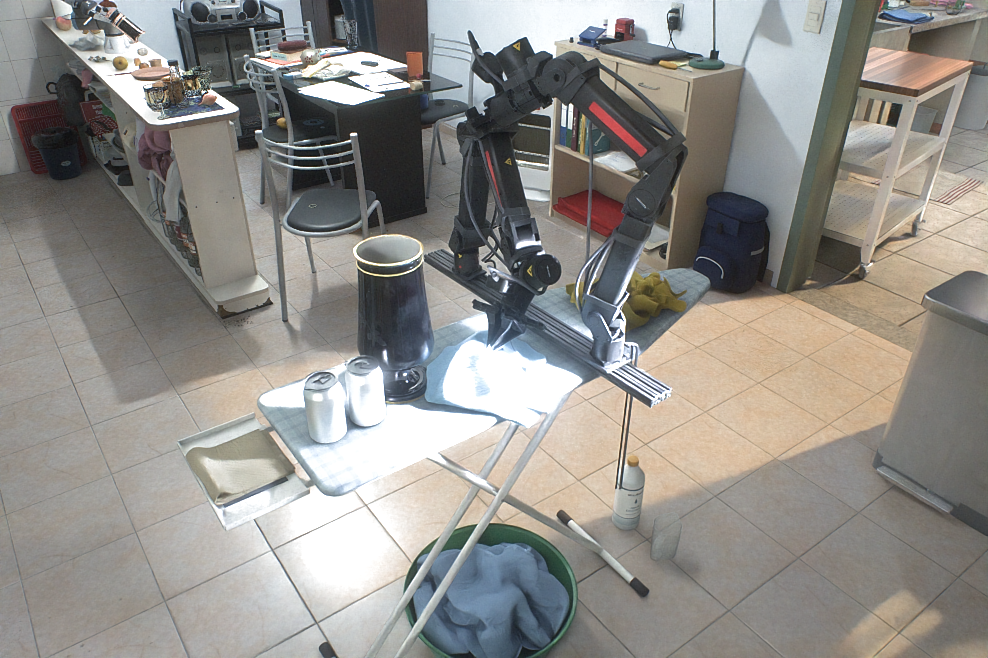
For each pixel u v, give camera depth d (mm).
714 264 3484
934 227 4185
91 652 1947
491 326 1515
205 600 2084
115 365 3039
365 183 4018
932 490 2388
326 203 3275
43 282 3626
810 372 3009
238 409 2800
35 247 3947
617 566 2157
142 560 2201
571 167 4218
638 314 1707
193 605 2070
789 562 2200
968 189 4648
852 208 3885
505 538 2143
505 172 1518
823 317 3367
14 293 3534
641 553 2227
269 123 5247
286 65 4200
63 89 4545
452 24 5082
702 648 1961
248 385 2927
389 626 1821
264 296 3419
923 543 2262
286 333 3245
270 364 3047
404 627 2012
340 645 1966
